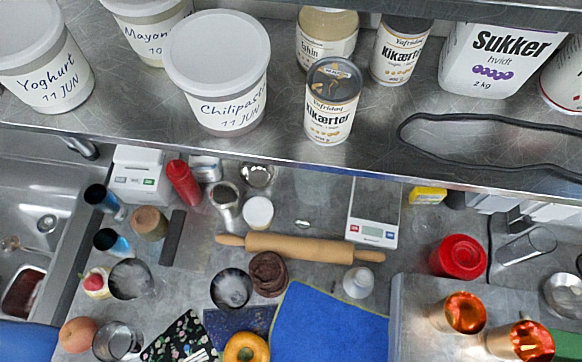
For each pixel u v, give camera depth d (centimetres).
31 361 87.7
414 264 95.8
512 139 57.6
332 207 102.3
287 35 66.5
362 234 97.0
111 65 64.2
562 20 28.6
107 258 97.2
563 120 58.9
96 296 90.0
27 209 134.9
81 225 103.0
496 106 60.1
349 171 56.5
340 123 52.3
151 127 59.1
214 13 50.9
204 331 89.1
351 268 95.6
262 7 66.7
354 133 58.3
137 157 94.3
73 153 112.1
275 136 58.2
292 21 67.9
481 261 87.0
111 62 64.5
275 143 57.7
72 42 55.2
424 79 62.4
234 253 97.4
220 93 46.1
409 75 61.3
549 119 59.0
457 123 58.9
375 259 92.8
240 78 46.4
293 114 59.8
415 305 81.8
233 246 98.2
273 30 67.1
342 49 56.0
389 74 59.6
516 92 61.1
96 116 60.0
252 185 105.0
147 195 96.3
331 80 49.3
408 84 62.0
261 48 48.3
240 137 58.2
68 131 59.1
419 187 96.8
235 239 94.8
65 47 53.3
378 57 58.3
